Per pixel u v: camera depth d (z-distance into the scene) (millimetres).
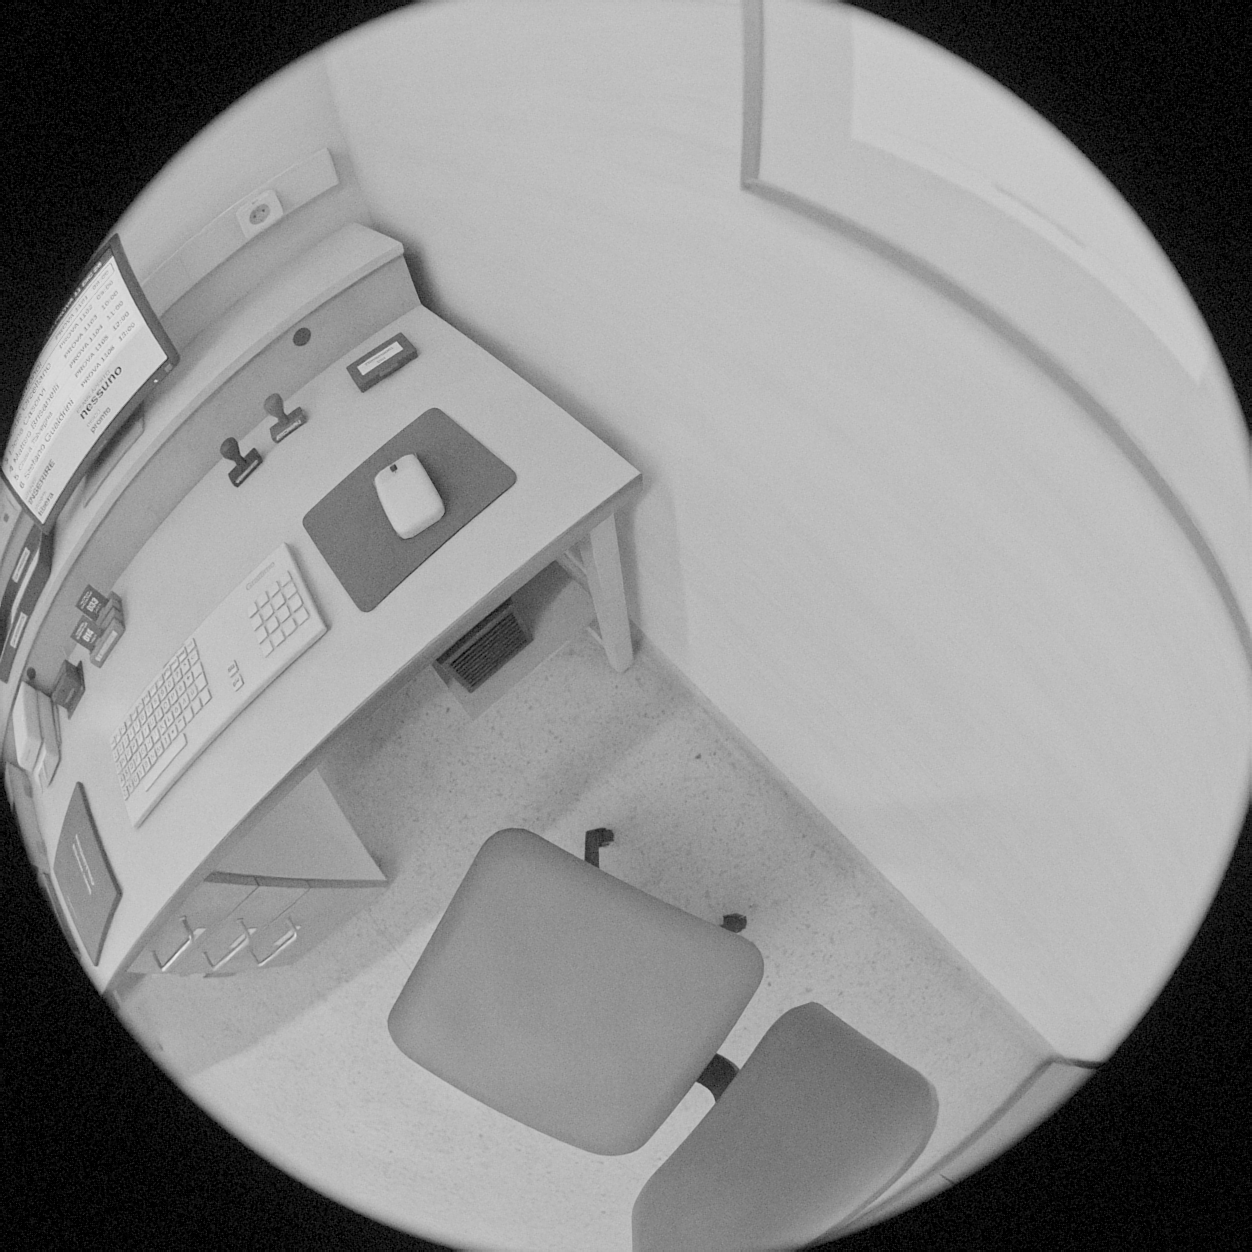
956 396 276
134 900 422
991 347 229
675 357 483
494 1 185
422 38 265
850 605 533
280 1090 845
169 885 439
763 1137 320
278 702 532
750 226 301
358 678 538
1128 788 297
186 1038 852
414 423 666
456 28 238
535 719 1292
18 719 409
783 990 1012
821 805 1047
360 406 697
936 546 379
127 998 846
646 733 1267
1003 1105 714
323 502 628
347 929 1095
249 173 490
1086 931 433
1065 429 219
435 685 1335
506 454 637
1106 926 385
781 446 457
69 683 517
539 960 672
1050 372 193
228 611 563
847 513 445
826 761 868
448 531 595
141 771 479
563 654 1350
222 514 646
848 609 540
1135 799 291
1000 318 198
